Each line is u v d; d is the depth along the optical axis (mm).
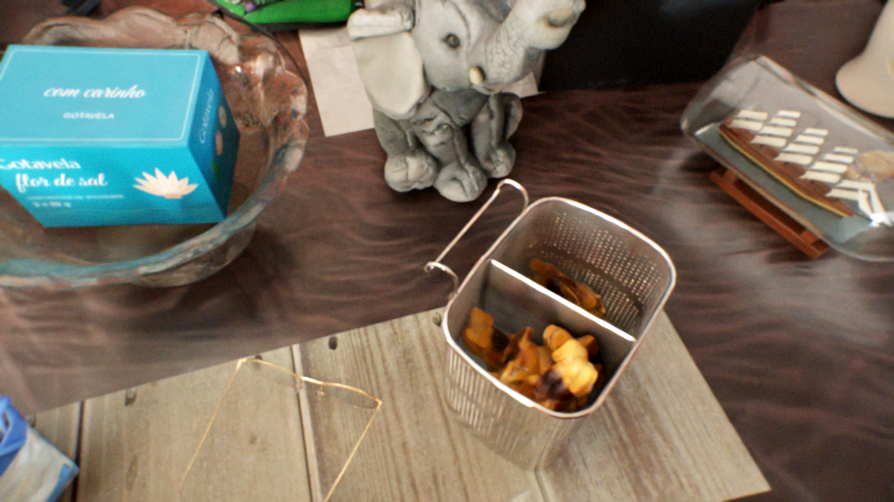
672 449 518
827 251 625
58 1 785
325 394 541
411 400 538
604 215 467
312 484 501
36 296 598
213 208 531
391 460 510
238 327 578
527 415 410
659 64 728
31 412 538
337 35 810
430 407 534
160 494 500
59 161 477
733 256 622
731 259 620
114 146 464
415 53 545
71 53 516
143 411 535
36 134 468
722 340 572
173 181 499
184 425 528
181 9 833
